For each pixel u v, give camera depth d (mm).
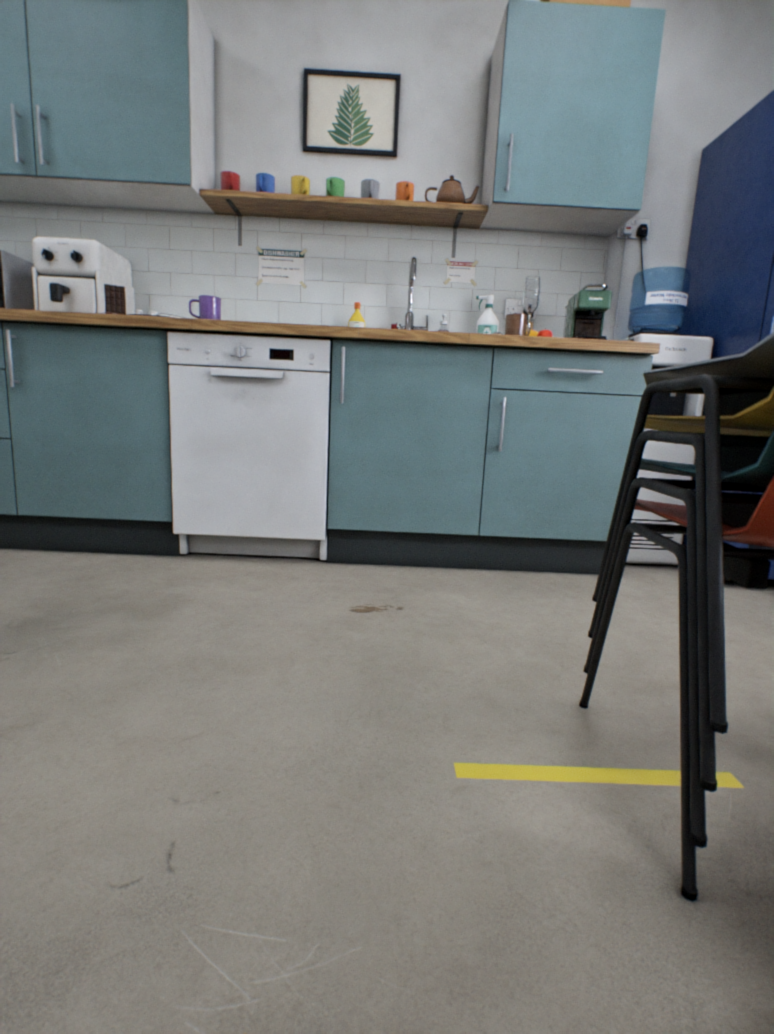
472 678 1243
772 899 692
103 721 1006
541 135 2053
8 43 1976
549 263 2431
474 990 564
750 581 765
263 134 2328
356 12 2247
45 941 593
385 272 2430
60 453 1997
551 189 2088
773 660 1422
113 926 614
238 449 1988
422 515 2056
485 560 2144
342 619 1559
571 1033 529
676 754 991
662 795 878
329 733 1003
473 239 2409
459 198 2230
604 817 823
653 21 1987
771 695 1232
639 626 1618
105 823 763
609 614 1026
